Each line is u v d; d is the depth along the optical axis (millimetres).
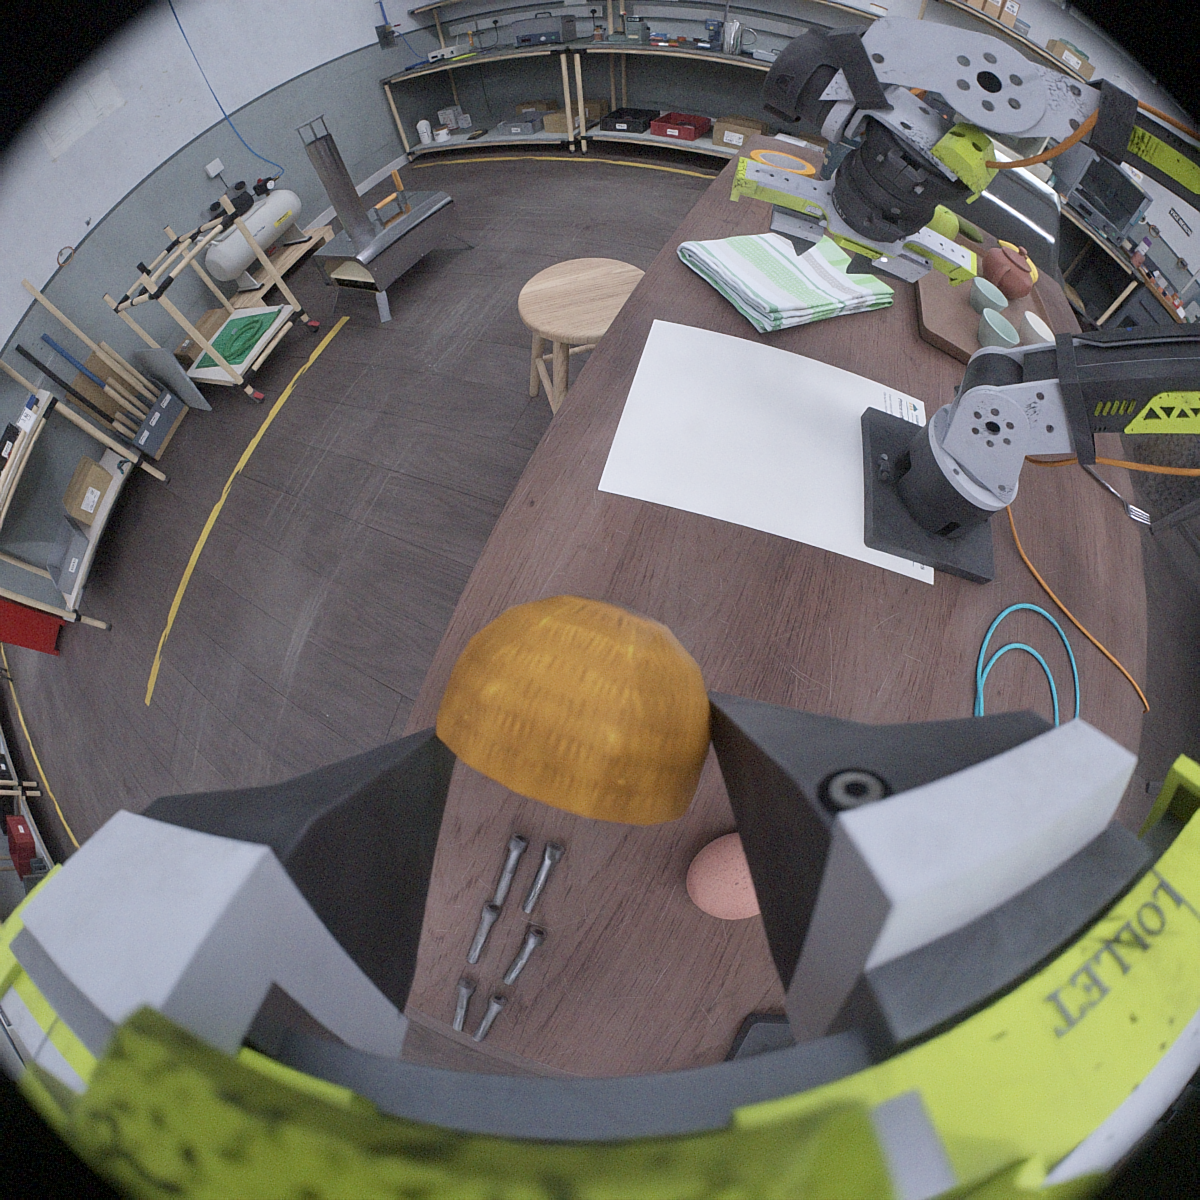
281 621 1112
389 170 1821
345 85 1002
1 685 1108
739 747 67
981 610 316
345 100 1103
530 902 272
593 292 785
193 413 1373
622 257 1410
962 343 389
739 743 67
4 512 479
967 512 271
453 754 93
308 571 1144
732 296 392
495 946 271
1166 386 80
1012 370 189
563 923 275
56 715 1053
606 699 67
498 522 347
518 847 278
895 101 86
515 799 298
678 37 1019
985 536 315
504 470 1187
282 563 1155
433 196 1158
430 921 276
